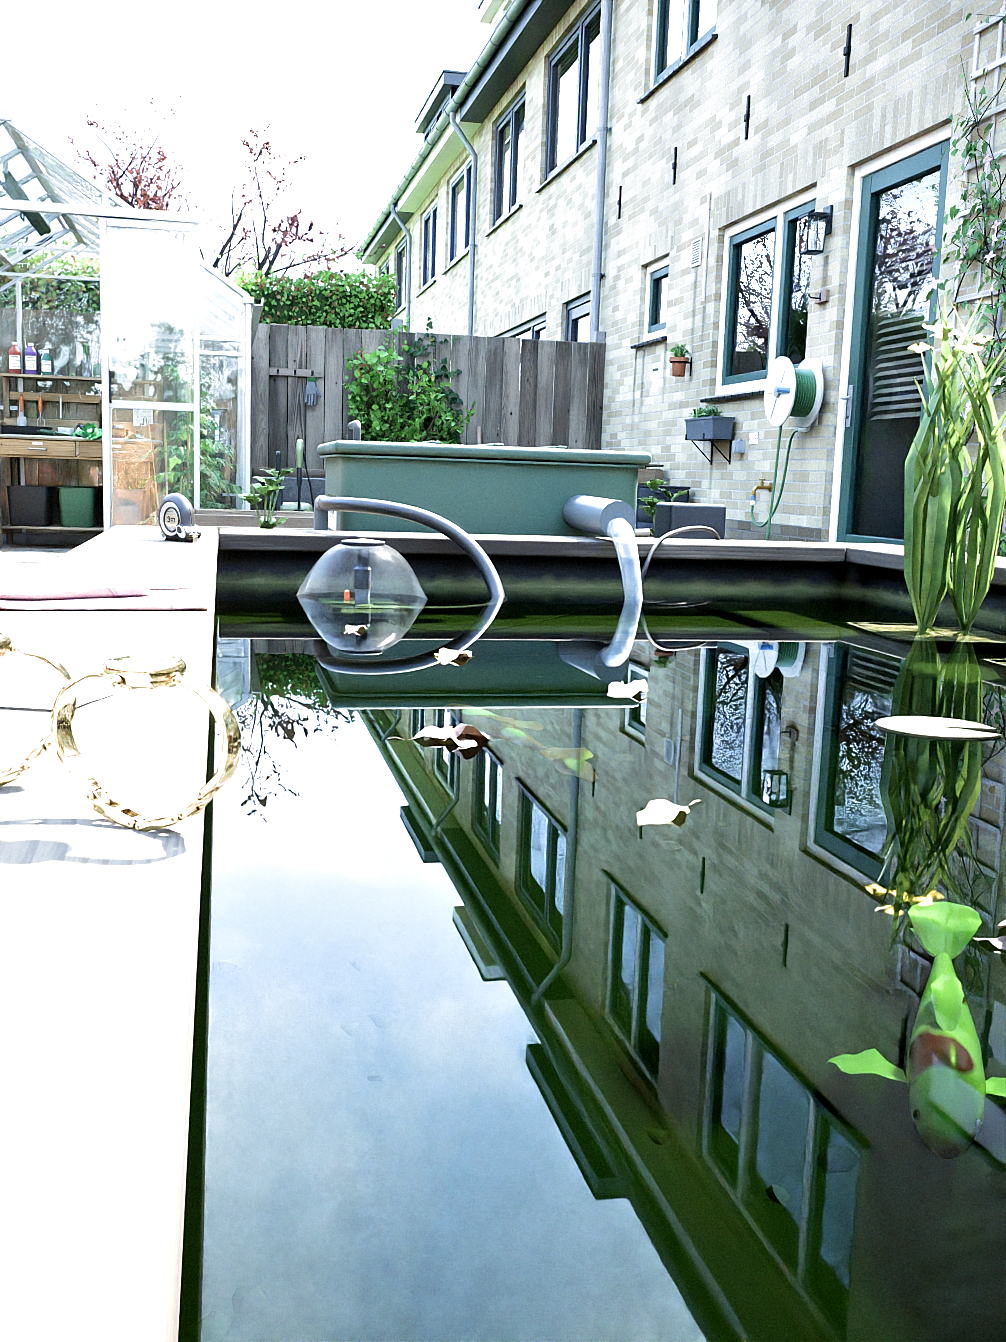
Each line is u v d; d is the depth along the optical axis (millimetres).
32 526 9572
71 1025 232
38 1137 193
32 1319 152
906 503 1696
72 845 340
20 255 9195
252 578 2068
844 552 2236
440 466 2276
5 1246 166
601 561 2195
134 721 507
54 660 398
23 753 445
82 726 494
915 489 1728
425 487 2276
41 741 402
